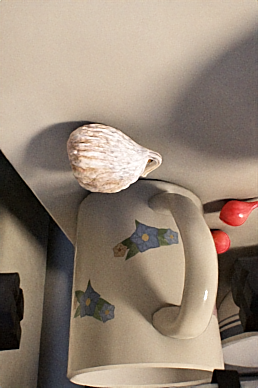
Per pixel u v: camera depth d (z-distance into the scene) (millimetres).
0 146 221
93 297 223
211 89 188
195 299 187
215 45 168
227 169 243
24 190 495
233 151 228
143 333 205
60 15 155
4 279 139
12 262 446
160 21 158
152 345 203
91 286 227
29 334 469
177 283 220
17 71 177
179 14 155
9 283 138
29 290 480
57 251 604
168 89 188
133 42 166
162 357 201
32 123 206
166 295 215
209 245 195
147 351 201
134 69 178
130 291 216
